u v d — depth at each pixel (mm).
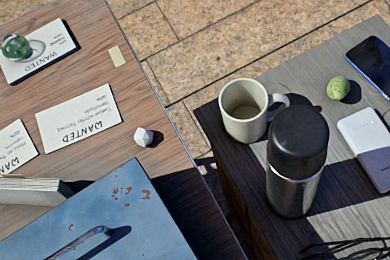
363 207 748
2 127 759
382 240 695
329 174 778
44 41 812
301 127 534
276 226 753
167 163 694
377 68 839
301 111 542
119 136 724
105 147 719
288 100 768
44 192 627
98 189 595
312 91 847
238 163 807
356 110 820
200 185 673
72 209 588
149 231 563
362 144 776
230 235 637
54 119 750
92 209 585
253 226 976
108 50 796
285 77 866
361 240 702
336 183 770
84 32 820
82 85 773
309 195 650
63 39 808
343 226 740
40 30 824
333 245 730
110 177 600
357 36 883
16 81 790
